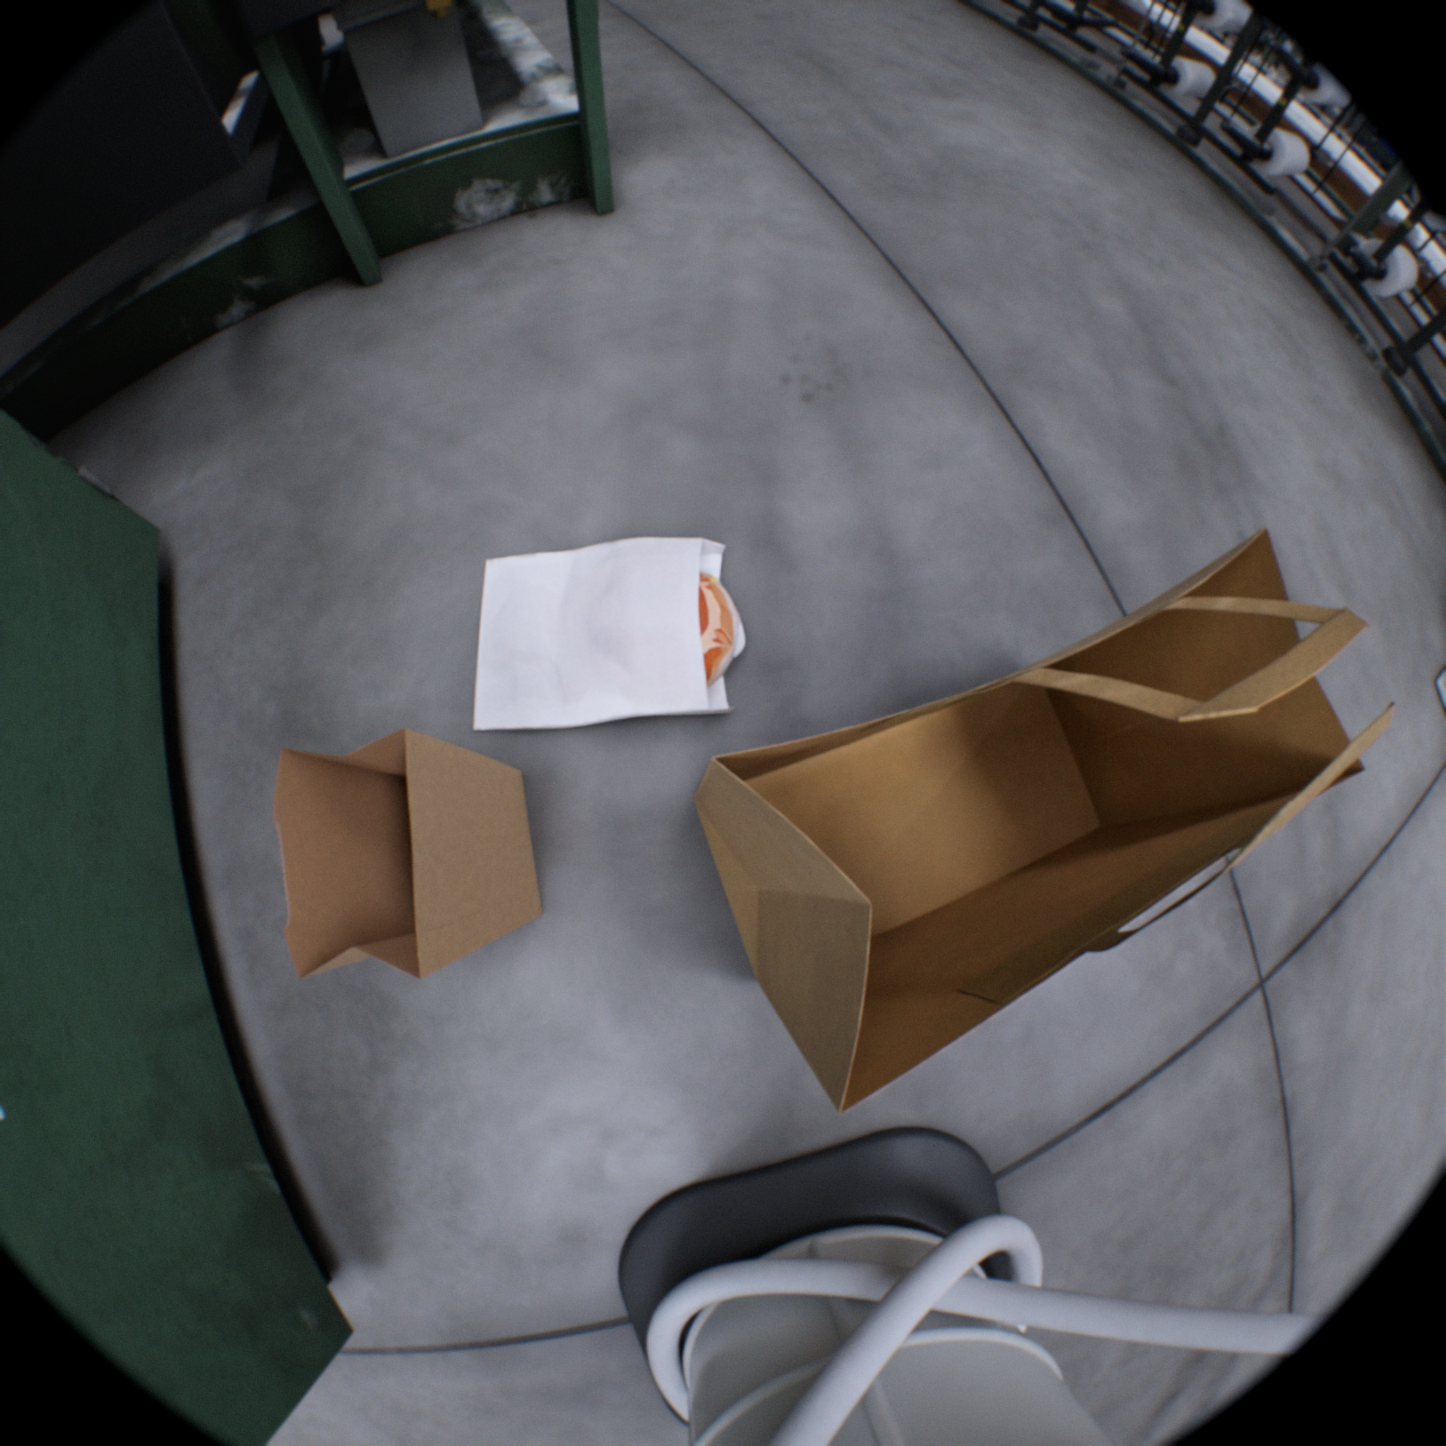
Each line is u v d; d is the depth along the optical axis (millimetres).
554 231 666
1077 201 753
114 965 285
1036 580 543
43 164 181
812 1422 158
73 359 514
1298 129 854
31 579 294
